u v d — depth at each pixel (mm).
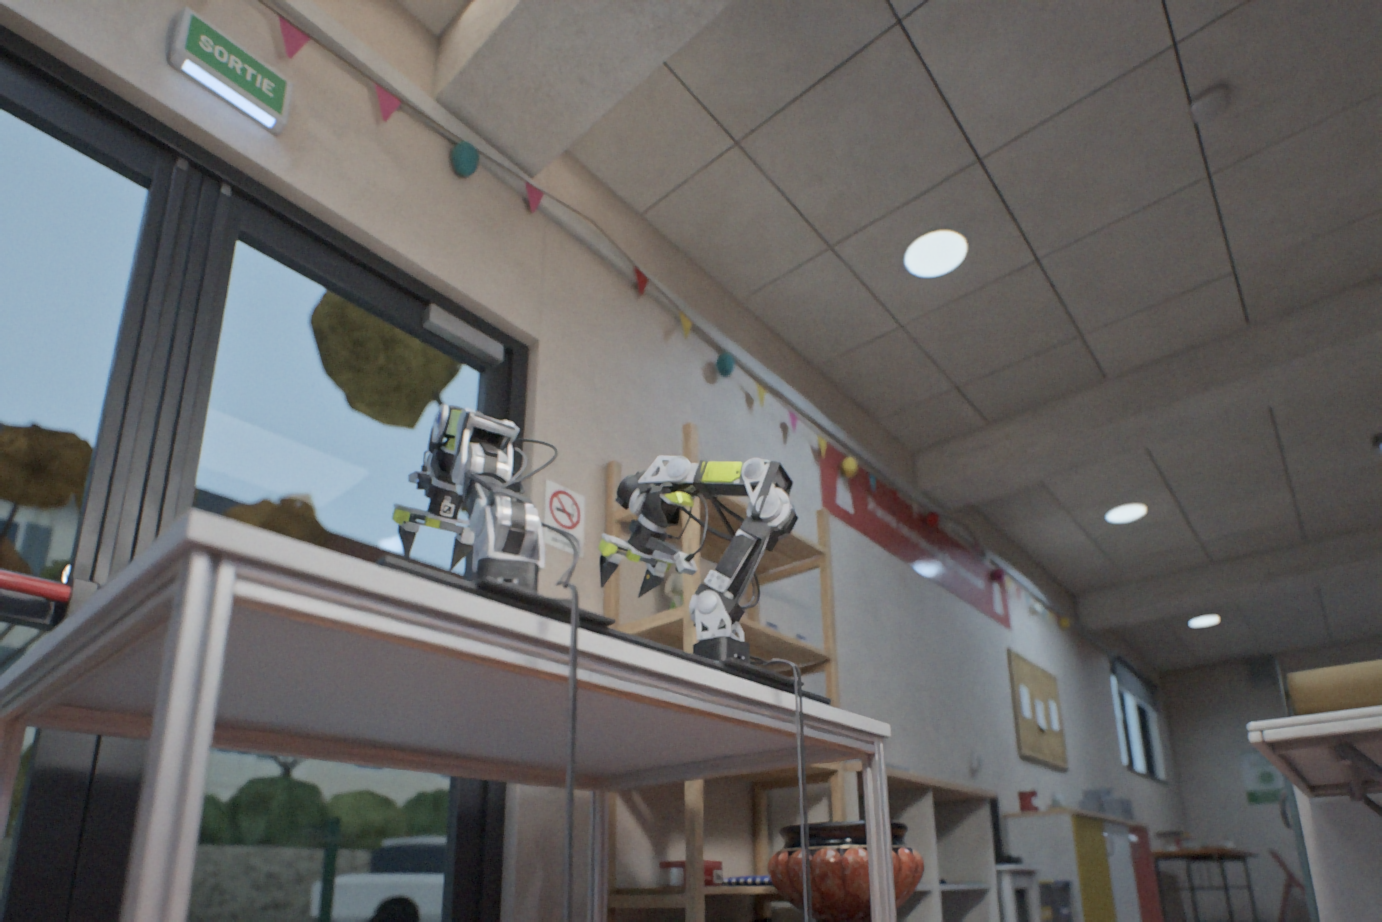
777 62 2411
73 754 1424
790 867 1963
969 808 3622
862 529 3904
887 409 4188
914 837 3142
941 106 2556
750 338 3407
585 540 2429
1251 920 8443
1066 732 6000
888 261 3192
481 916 1987
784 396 3508
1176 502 5243
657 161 2735
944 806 3700
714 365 3153
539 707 1317
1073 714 6235
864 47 2379
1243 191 2888
